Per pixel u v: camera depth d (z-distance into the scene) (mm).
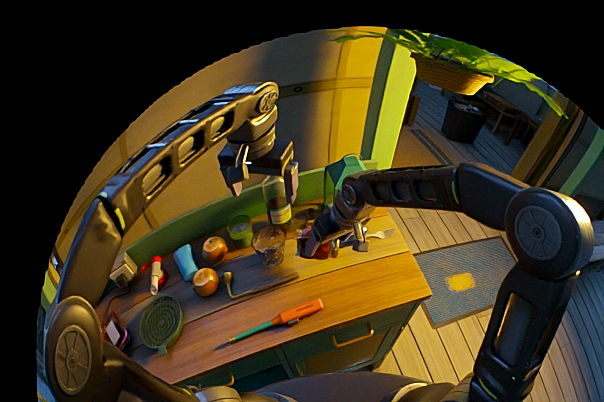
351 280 829
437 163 2209
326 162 1035
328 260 839
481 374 377
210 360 728
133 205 159
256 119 256
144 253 722
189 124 169
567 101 572
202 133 185
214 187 902
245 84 195
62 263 530
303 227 863
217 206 734
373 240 874
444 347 1748
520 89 1806
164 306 738
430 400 522
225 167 366
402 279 847
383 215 908
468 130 2206
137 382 219
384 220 900
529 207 224
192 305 762
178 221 698
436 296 1815
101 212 119
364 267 844
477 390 387
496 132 2668
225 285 788
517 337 323
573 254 211
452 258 1910
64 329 110
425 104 2657
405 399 558
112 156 348
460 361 1727
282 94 604
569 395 1758
